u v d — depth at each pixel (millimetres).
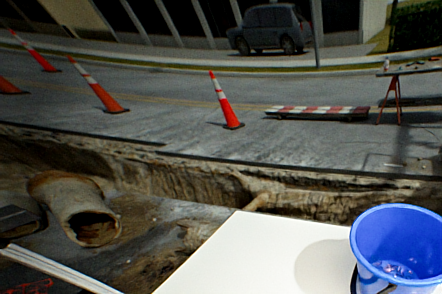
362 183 2935
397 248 715
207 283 767
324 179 3090
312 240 879
